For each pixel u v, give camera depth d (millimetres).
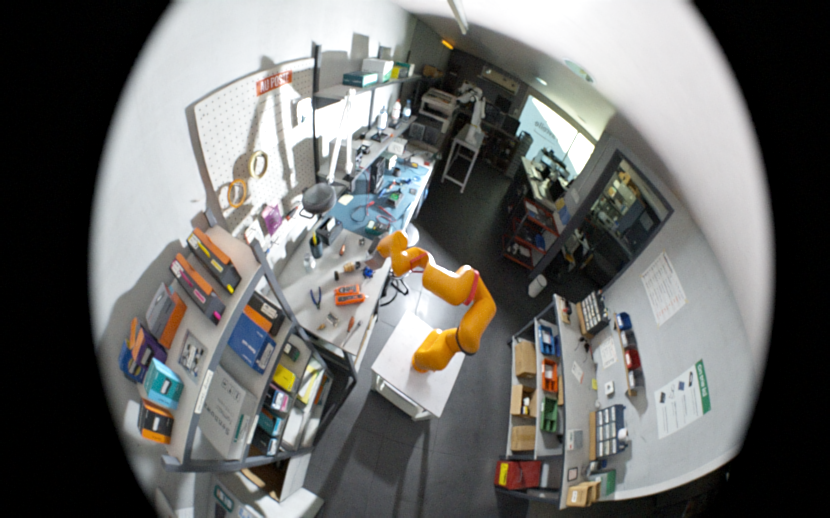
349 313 978
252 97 376
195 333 240
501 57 1913
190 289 238
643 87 250
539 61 1036
